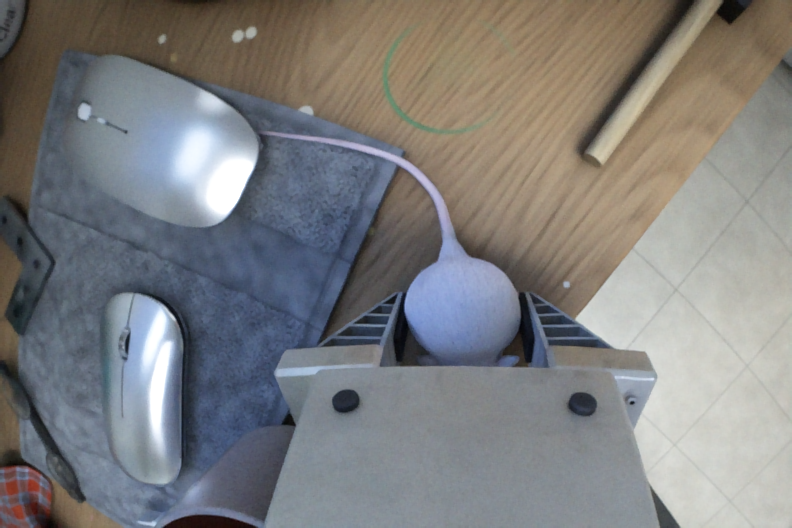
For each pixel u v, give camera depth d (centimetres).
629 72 10.1
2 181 14.6
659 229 77.9
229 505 12.6
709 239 76.1
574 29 9.6
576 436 7.8
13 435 23.7
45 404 21.2
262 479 14.3
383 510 7.3
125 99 10.4
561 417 8.1
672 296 85.0
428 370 9.3
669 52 8.8
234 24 10.7
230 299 16.7
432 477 7.6
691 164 11.4
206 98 10.8
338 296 16.2
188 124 11.2
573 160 12.3
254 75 11.9
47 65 11.4
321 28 10.7
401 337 13.5
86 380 19.3
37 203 14.9
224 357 18.1
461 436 8.1
